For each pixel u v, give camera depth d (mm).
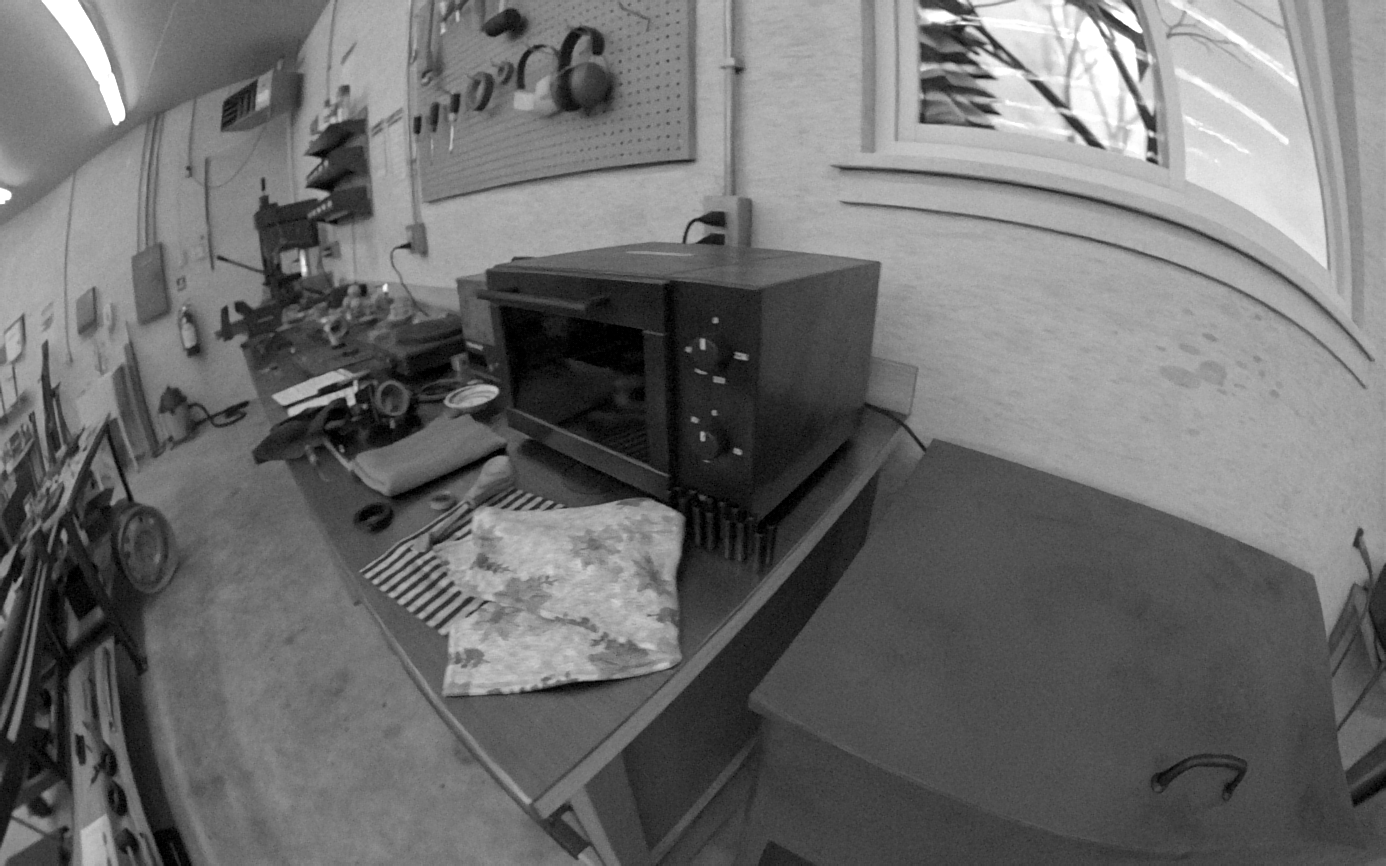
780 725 323
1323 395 261
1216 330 414
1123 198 429
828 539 861
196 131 2050
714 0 671
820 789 334
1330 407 247
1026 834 213
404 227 1705
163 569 1360
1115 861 168
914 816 278
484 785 983
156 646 1035
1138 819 173
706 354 403
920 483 585
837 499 552
